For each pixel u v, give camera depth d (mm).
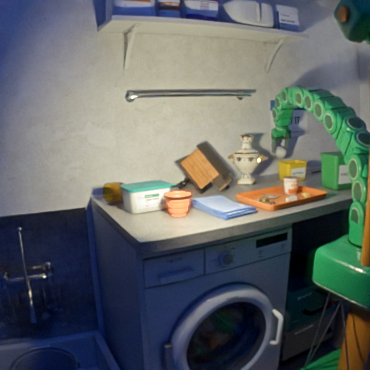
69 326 1631
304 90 1473
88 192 1601
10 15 1374
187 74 1717
